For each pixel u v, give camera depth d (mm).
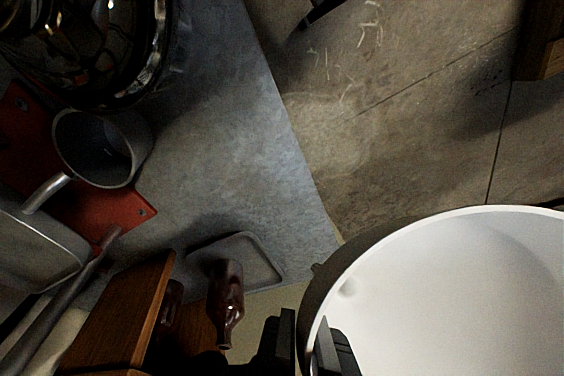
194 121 250
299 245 382
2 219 209
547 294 78
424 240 91
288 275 450
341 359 67
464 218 76
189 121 250
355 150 1041
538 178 1057
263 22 757
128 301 366
